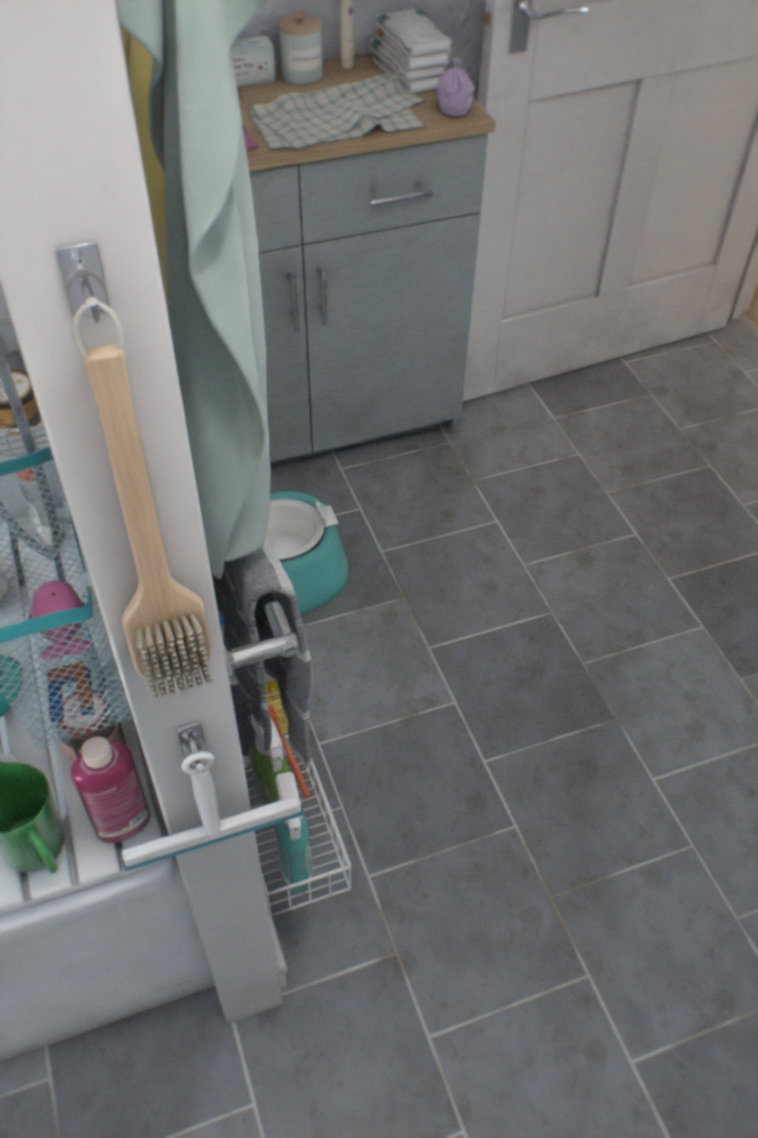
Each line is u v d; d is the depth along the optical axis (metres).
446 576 2.427
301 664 1.239
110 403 0.715
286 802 1.219
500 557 2.469
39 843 1.220
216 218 0.779
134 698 1.012
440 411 2.658
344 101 2.124
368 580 2.415
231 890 1.391
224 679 1.041
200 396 0.918
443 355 2.523
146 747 1.079
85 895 1.335
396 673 2.242
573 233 2.589
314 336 2.344
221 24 0.689
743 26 2.345
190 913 1.557
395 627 2.325
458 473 2.657
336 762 2.095
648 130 2.442
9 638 1.038
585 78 2.268
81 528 0.827
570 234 2.588
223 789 1.194
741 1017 1.778
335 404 2.515
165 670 0.933
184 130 0.710
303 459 2.683
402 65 2.155
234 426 0.949
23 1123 1.653
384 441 2.733
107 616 0.913
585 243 2.630
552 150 2.384
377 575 2.425
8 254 0.642
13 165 0.604
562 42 2.182
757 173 2.689
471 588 2.404
